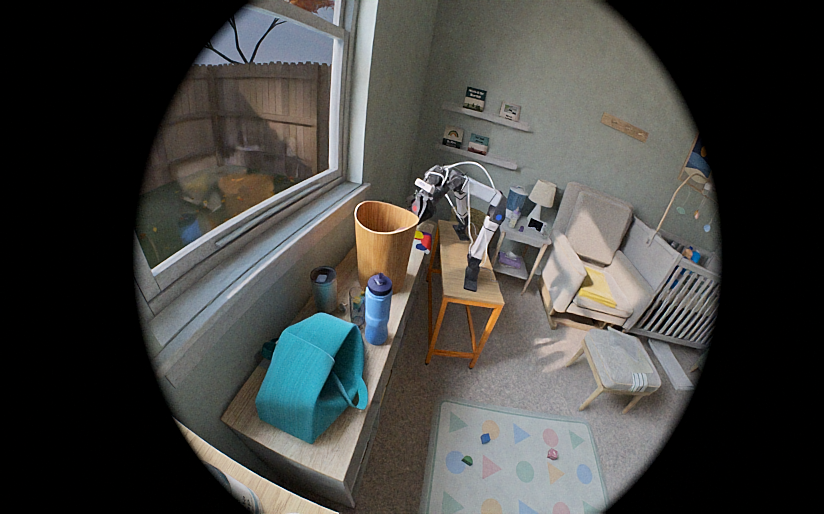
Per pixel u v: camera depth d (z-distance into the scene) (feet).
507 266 7.248
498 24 5.162
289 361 1.729
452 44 5.613
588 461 3.481
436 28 5.471
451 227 5.768
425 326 5.589
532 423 4.041
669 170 5.808
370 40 2.802
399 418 3.810
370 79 3.114
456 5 5.100
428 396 4.232
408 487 2.982
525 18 4.953
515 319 6.339
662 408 4.460
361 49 2.875
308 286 2.924
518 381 4.793
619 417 4.266
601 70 5.124
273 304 2.269
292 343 1.835
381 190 4.994
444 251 4.816
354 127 3.430
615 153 6.048
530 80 5.689
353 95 3.202
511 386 4.673
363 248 2.844
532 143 6.470
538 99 5.878
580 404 4.486
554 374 5.059
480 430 3.835
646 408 4.463
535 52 5.319
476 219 7.650
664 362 5.635
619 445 3.745
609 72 5.090
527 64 5.509
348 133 3.489
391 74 3.790
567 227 6.665
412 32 4.114
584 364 5.406
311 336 1.987
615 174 6.323
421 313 5.899
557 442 3.768
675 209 6.279
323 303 2.611
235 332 1.778
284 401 1.590
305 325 2.045
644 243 5.827
